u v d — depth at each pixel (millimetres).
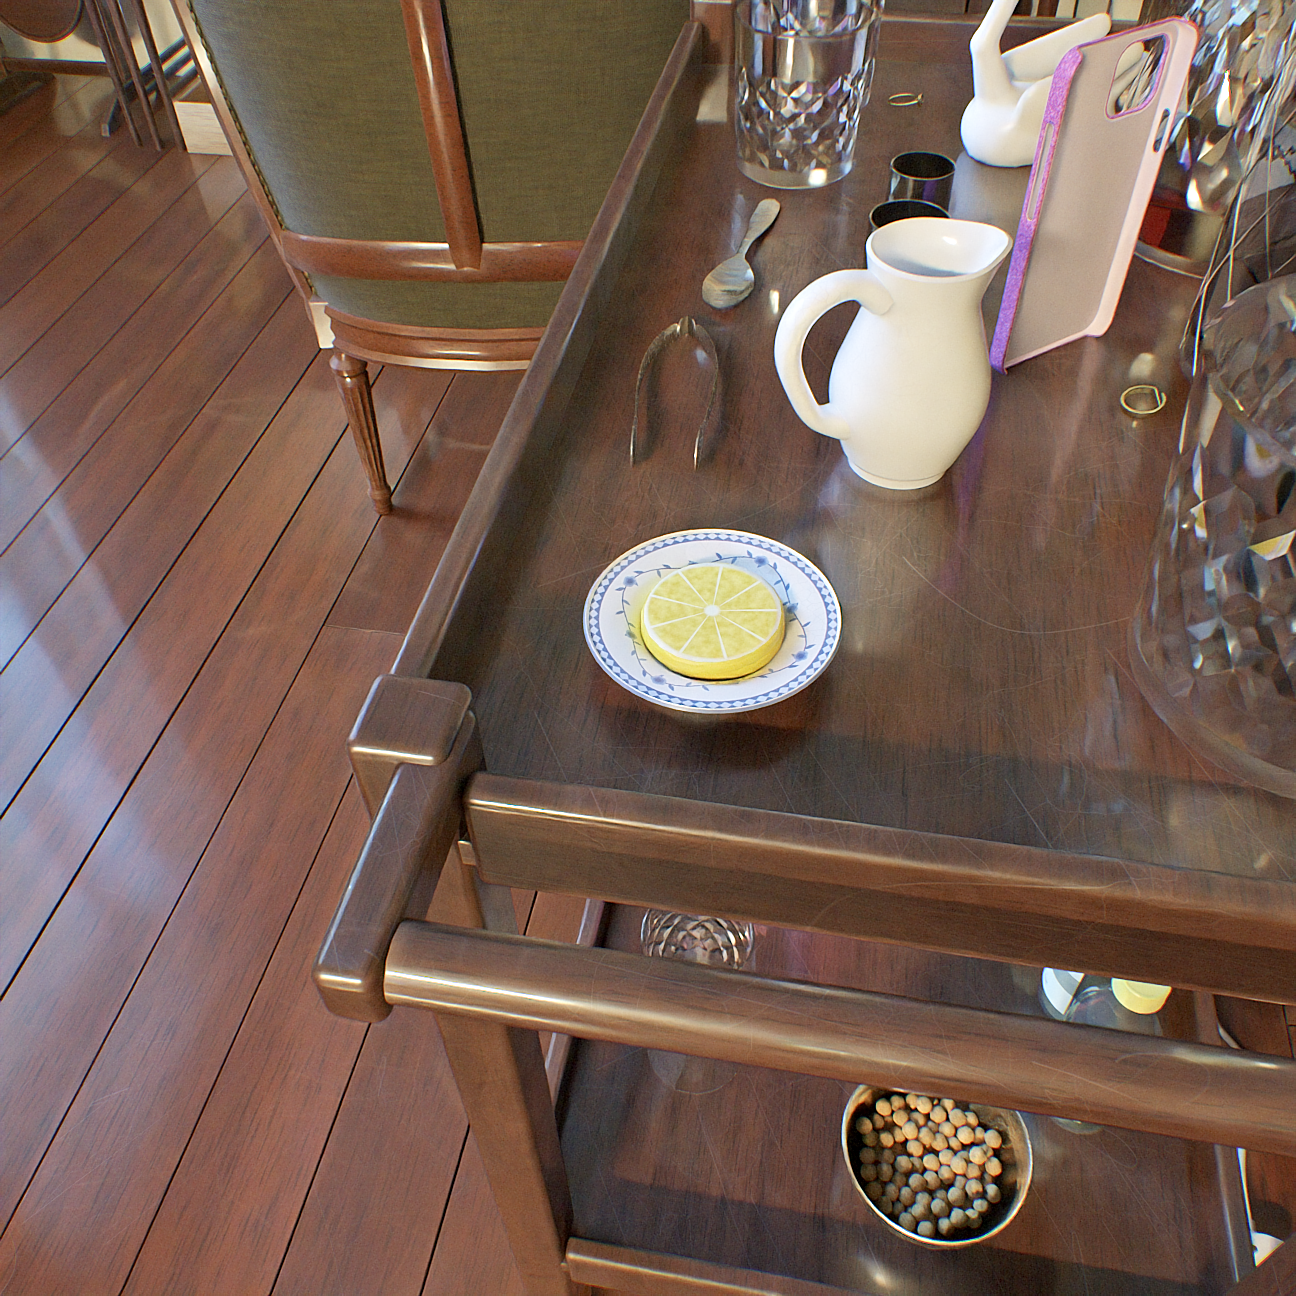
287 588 1491
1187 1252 715
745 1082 793
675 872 370
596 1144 767
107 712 1353
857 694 429
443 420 1736
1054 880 339
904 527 492
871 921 370
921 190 620
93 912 1170
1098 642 444
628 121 1123
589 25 1039
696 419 548
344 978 311
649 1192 745
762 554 457
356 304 1313
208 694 1369
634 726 420
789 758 409
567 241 1213
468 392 1785
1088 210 532
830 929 378
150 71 2420
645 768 407
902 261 476
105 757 1307
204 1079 1049
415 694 373
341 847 1218
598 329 604
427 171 1145
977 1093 296
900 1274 709
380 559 1526
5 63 2525
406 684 376
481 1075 525
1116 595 462
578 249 1217
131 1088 1045
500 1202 650
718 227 677
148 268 2070
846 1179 748
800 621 434
